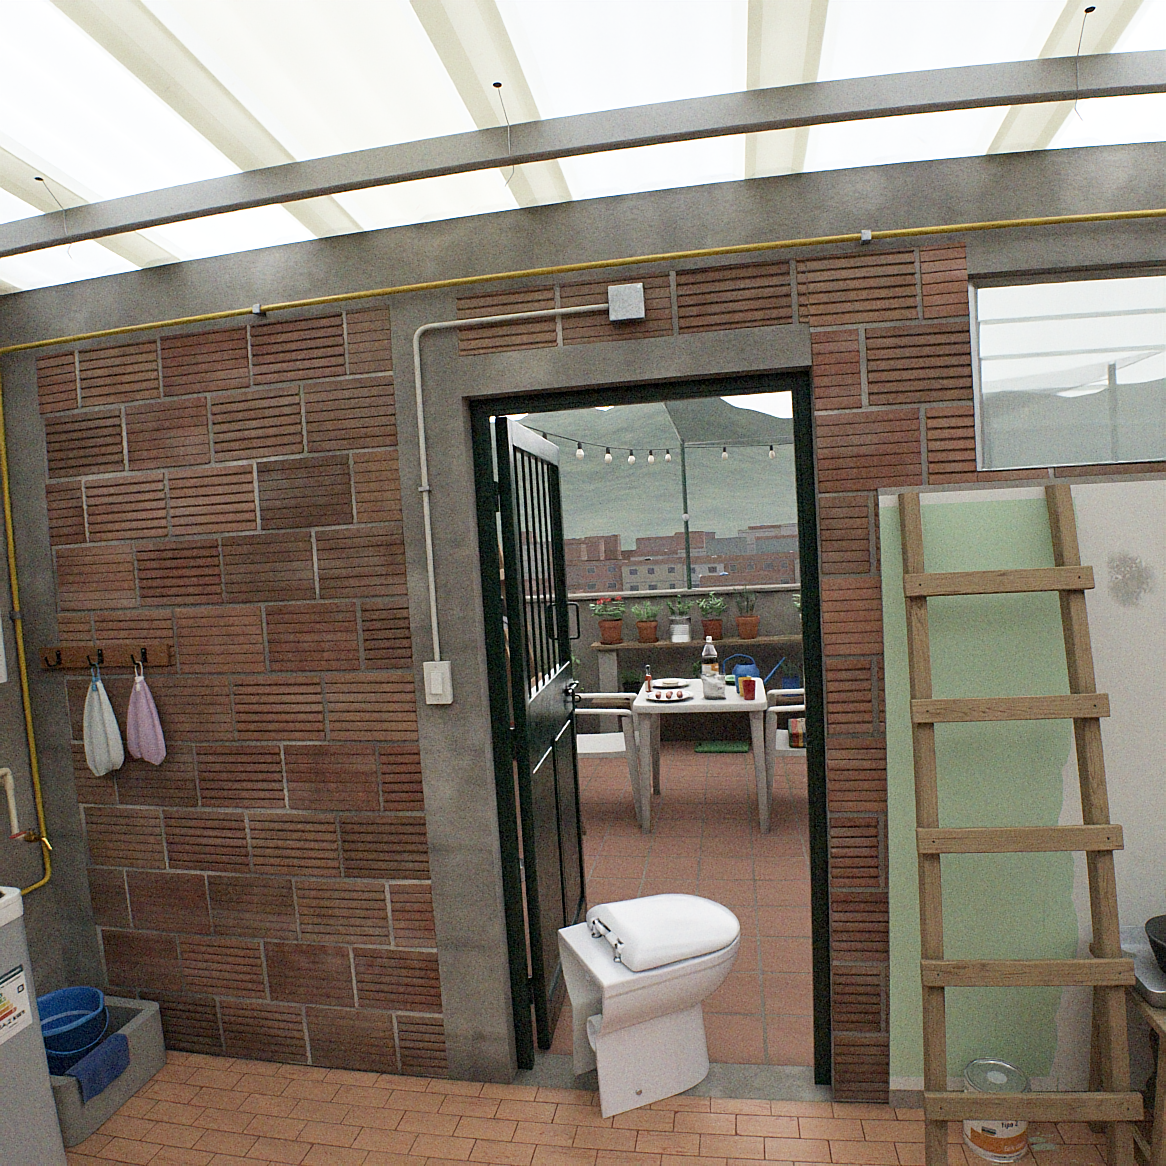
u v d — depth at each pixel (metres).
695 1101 2.168
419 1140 2.067
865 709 2.035
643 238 2.046
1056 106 1.712
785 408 3.777
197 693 2.373
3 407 2.432
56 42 1.399
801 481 2.090
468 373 2.155
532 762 2.411
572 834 3.074
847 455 1.997
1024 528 1.916
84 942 2.528
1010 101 1.551
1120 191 1.837
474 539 2.220
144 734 2.339
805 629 2.114
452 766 2.244
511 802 2.294
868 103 1.584
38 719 2.492
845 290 1.971
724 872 3.692
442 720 2.240
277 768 2.343
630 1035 2.157
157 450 2.339
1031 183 1.873
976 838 1.742
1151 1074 1.949
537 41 1.499
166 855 2.443
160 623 2.379
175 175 1.877
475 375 2.152
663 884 3.605
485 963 2.273
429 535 2.188
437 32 1.437
